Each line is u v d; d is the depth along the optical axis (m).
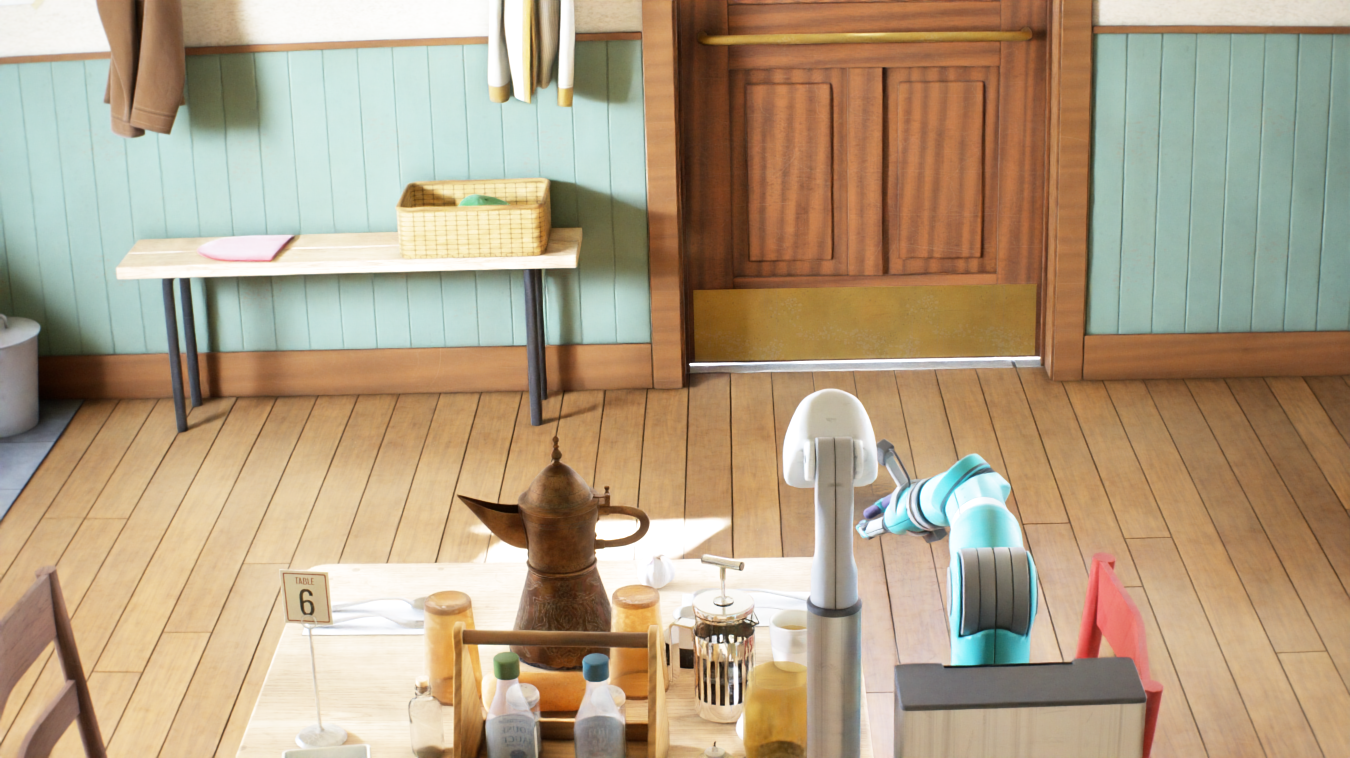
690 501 5.280
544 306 5.909
